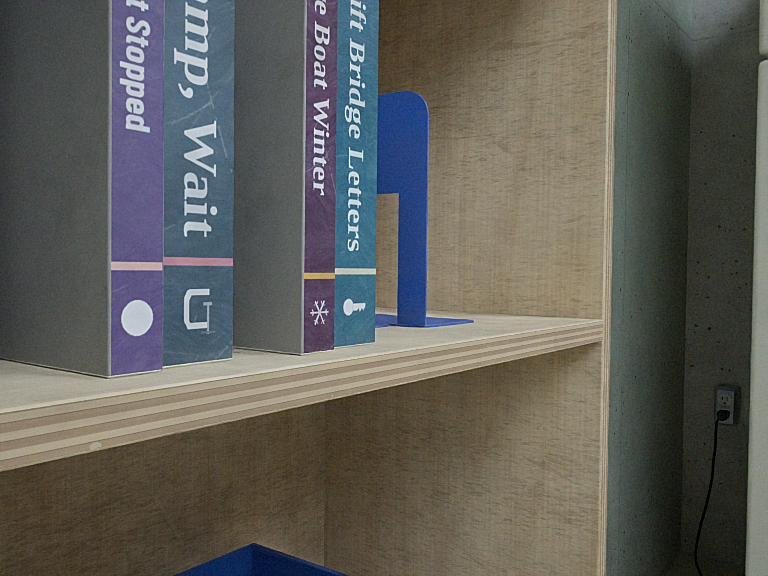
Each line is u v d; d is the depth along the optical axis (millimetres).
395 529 727
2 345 303
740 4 1952
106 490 570
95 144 259
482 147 661
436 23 689
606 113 592
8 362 297
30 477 520
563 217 615
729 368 1980
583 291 606
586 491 607
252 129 346
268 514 715
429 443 701
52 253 278
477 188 665
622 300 1596
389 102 504
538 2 626
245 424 687
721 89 1983
